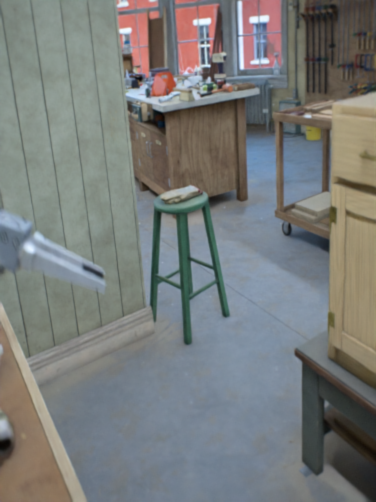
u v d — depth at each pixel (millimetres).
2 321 1093
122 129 2549
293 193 4855
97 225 2584
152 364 2633
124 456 2084
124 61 6996
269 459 1991
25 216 2368
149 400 2381
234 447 2065
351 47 6117
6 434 724
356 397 1583
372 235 1447
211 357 2633
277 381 2406
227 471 1960
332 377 1668
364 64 5997
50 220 2440
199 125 4453
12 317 2436
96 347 2703
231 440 2101
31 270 2439
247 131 7688
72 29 2308
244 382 2425
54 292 2530
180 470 1988
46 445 745
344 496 1805
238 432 2138
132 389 2467
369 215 1434
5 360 957
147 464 2033
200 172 4568
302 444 1934
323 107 3670
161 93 4658
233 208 4653
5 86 2200
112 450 2121
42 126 2325
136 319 2817
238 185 4781
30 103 2274
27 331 2493
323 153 4042
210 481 1926
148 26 7657
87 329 2679
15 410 823
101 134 2493
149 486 1935
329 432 2083
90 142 2470
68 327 2614
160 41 7693
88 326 2678
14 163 2290
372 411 1531
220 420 2213
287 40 7105
